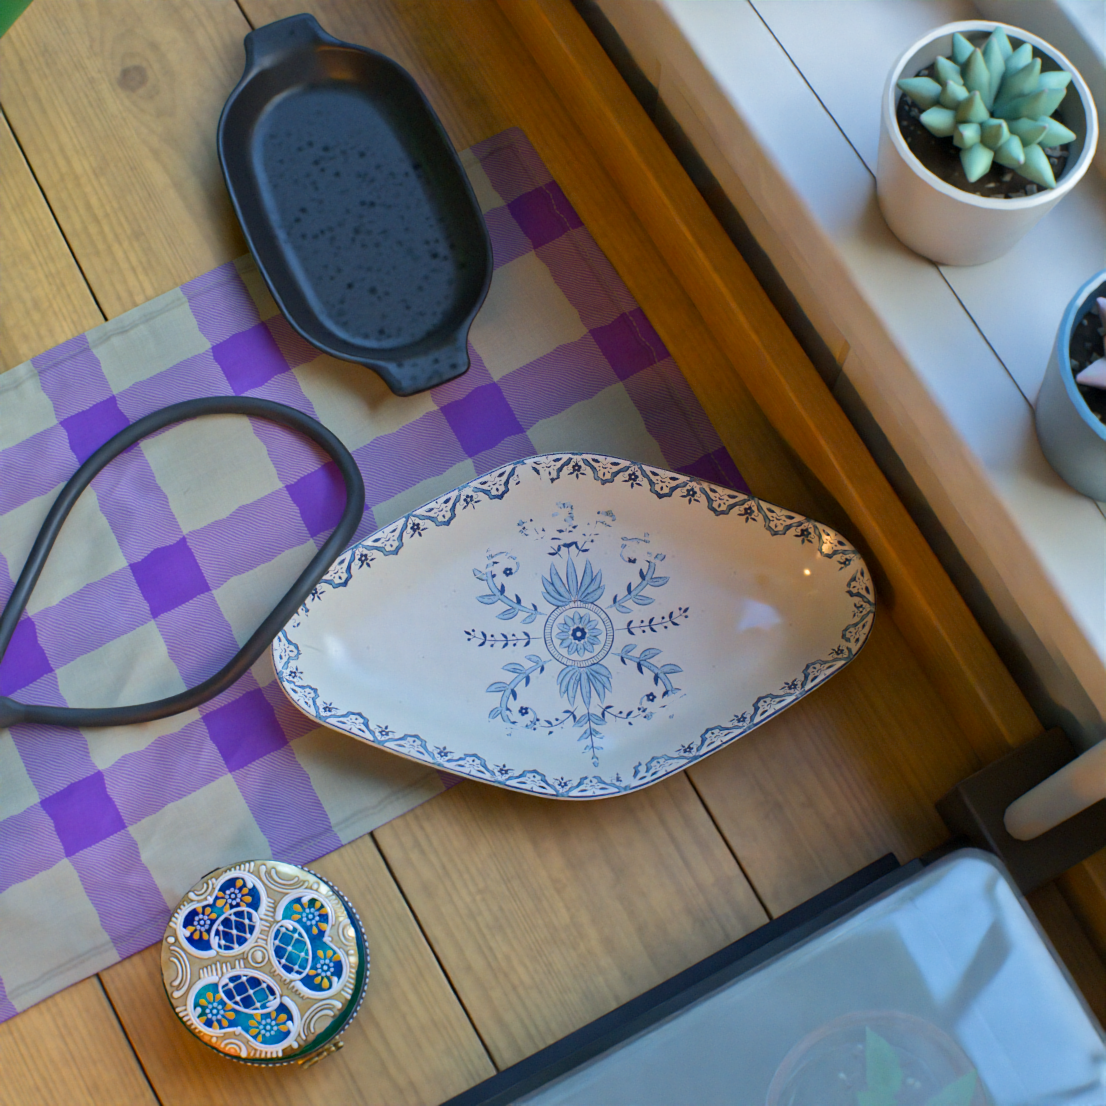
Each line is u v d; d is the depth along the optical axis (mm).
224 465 777
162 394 788
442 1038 702
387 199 810
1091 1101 692
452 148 801
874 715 743
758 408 787
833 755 738
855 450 732
